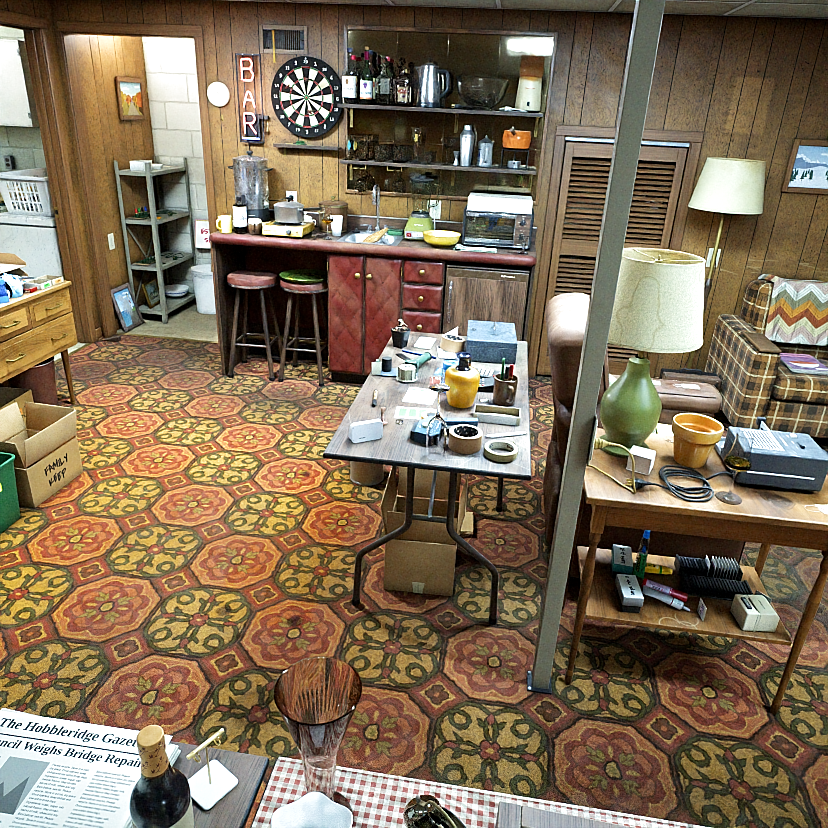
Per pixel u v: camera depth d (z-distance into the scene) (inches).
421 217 161.32
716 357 161.62
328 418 152.33
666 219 161.52
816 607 74.15
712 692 83.92
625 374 78.11
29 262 187.93
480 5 146.13
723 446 81.15
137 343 192.78
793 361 148.15
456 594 98.79
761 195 143.48
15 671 82.08
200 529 110.86
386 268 155.19
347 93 151.66
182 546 106.44
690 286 69.52
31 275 189.45
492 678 84.42
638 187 159.94
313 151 166.64
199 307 222.10
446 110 149.21
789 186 154.02
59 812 35.69
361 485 126.02
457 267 153.51
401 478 105.19
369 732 76.32
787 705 82.56
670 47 146.88
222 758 40.14
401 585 98.48
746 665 88.37
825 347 157.23
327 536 110.64
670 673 86.50
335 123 162.28
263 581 99.54
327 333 173.88
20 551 103.47
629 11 144.33
